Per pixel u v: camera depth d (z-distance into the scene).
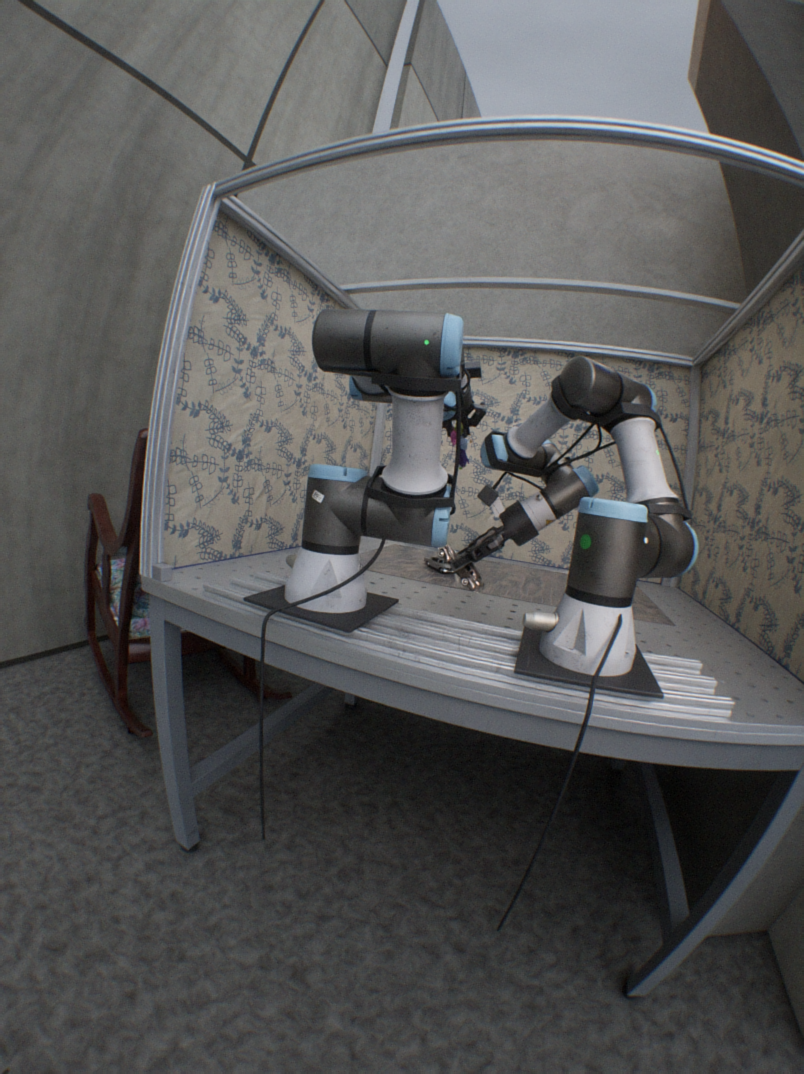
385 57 2.911
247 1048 0.276
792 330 0.526
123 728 1.153
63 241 1.170
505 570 1.200
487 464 0.726
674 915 0.429
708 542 0.969
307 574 0.583
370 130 3.096
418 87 3.217
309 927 0.608
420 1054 0.308
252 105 1.789
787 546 0.558
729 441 0.878
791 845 0.415
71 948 0.346
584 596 0.464
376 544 1.414
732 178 0.722
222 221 0.687
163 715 0.703
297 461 1.114
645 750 0.400
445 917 0.669
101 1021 0.223
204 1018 0.317
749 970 0.305
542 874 0.795
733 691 0.429
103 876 0.572
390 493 0.547
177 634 0.714
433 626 0.634
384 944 0.585
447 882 0.780
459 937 0.609
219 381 0.796
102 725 1.129
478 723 0.476
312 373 1.108
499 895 0.733
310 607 0.574
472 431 1.437
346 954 0.548
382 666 0.510
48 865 0.521
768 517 0.645
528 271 1.433
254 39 1.496
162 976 0.380
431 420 0.489
